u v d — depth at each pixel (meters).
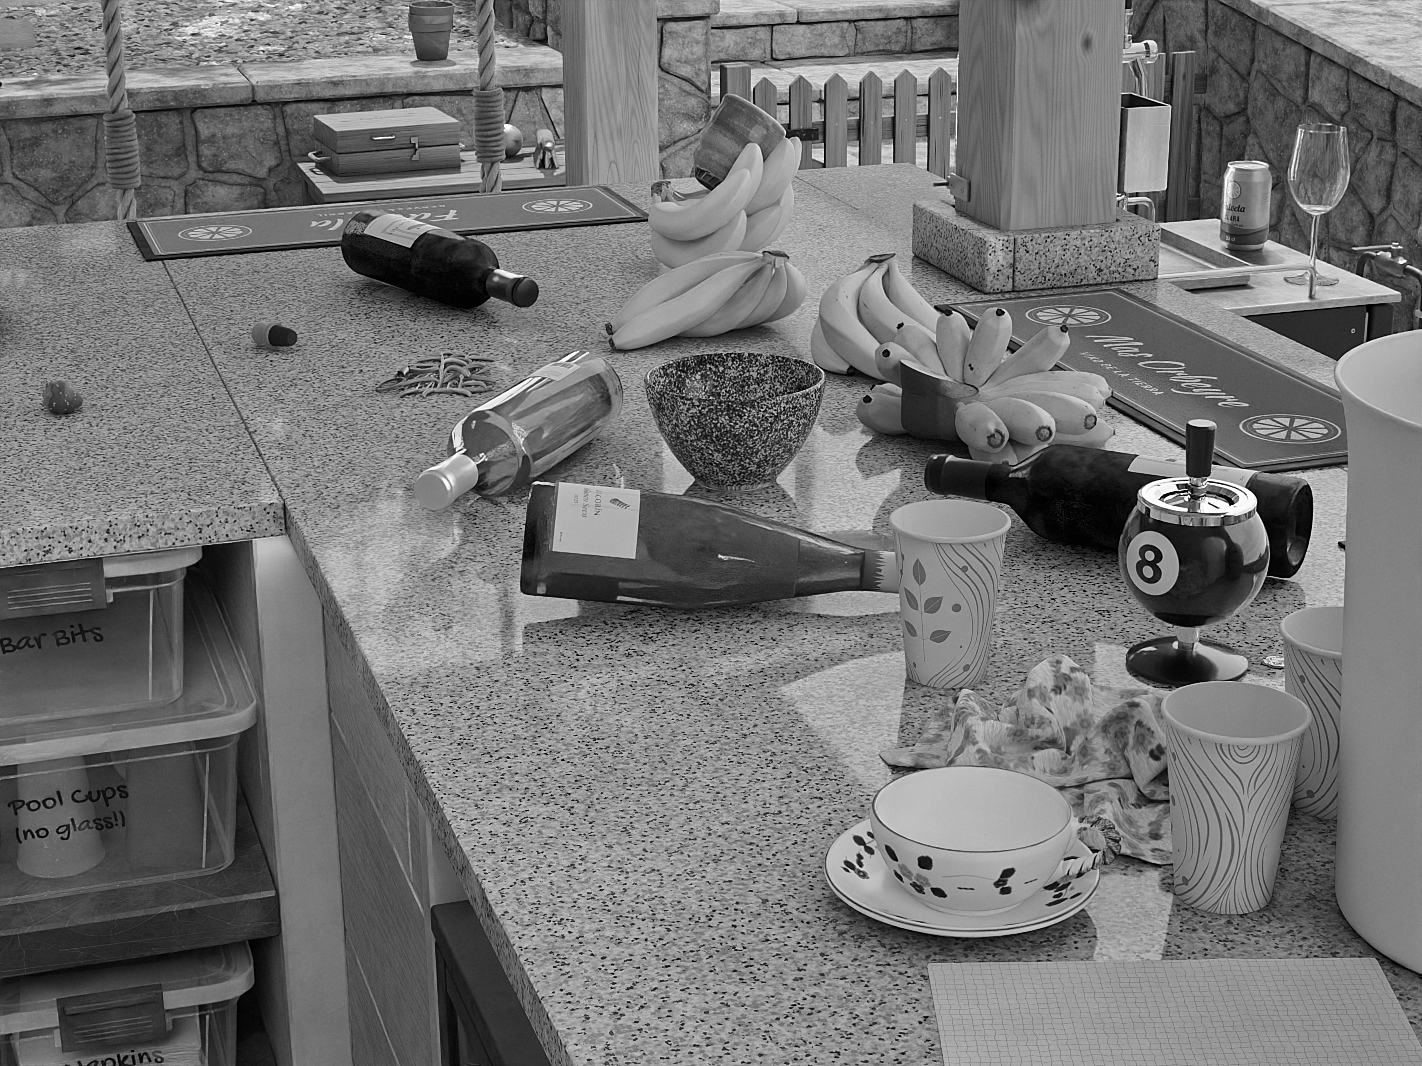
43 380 2.353
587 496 1.724
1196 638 1.644
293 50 6.110
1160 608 1.607
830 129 5.848
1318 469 2.058
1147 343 2.431
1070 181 2.669
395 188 5.151
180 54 6.048
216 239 2.919
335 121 5.345
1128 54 3.153
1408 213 5.405
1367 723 1.247
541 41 6.201
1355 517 1.235
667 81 5.786
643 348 2.443
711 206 2.667
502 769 1.506
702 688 1.624
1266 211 3.331
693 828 1.427
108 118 3.199
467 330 2.517
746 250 2.758
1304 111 5.767
